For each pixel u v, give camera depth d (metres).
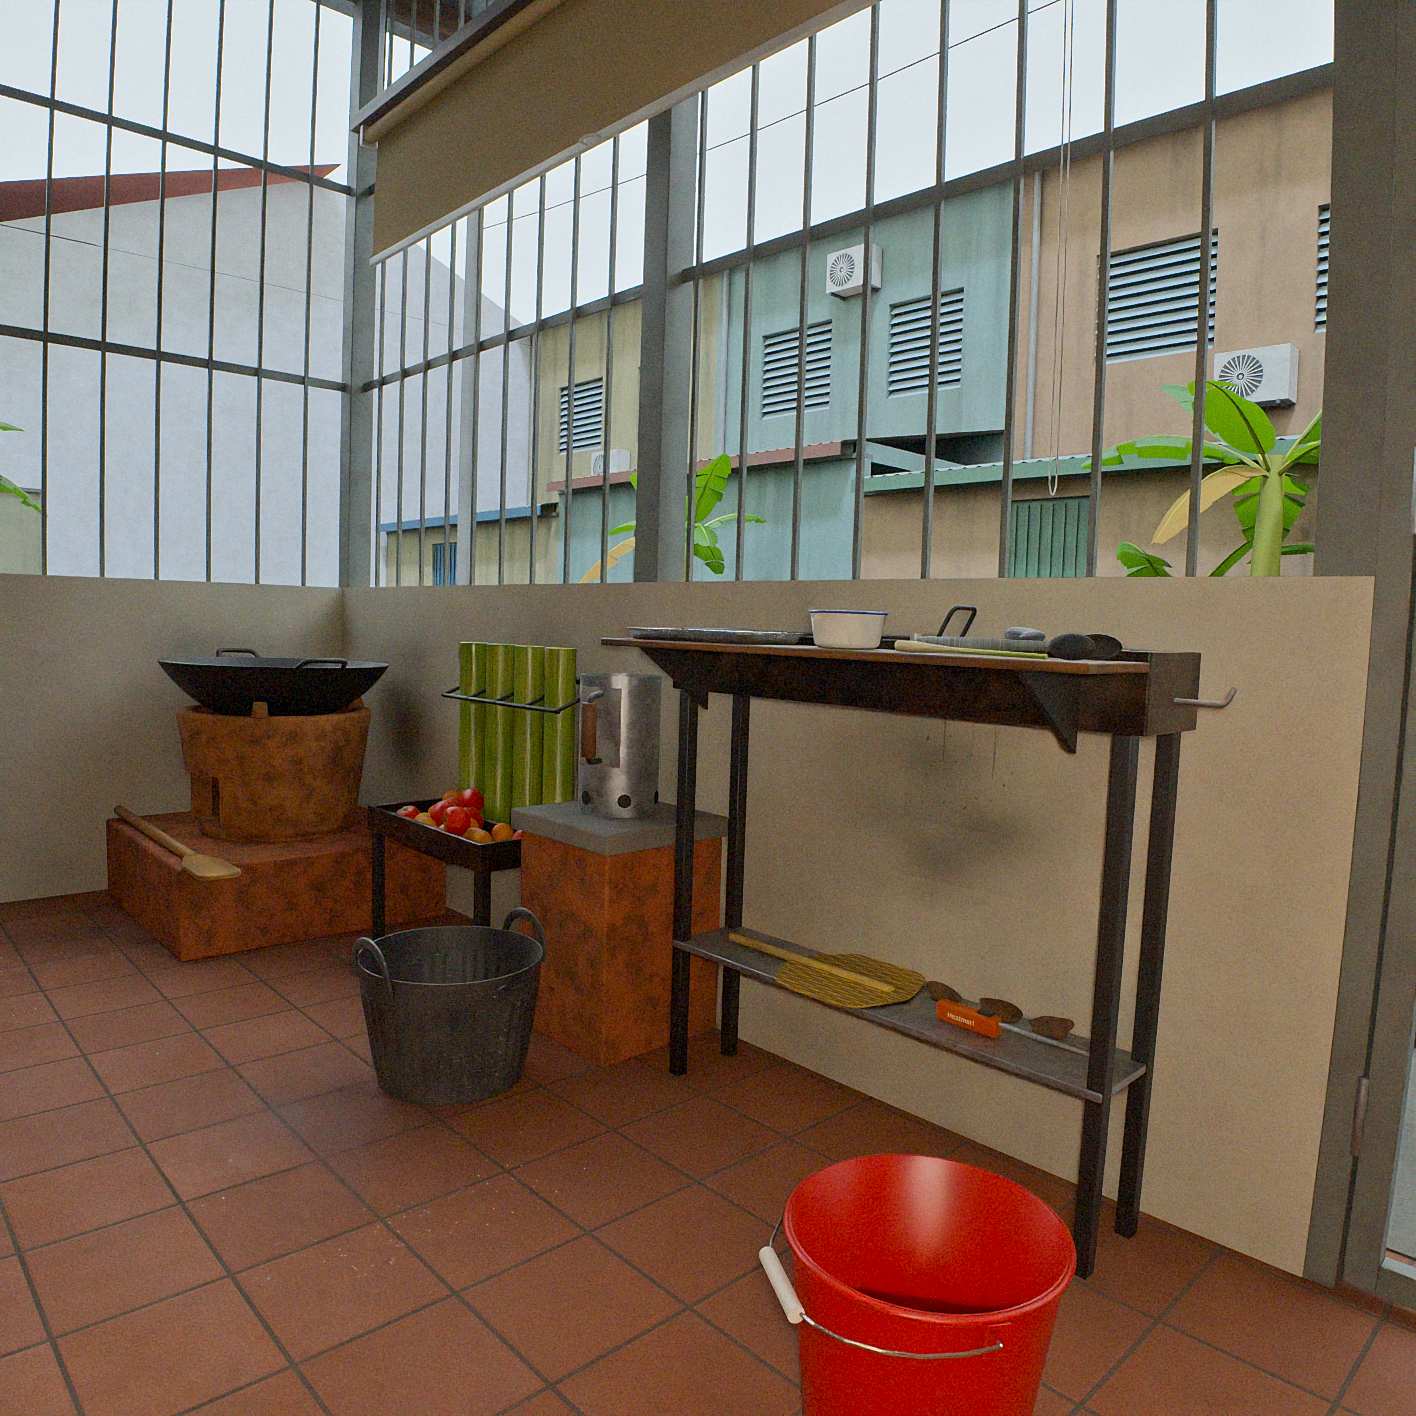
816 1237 1.006
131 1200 1.335
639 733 1.932
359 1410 0.990
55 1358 1.027
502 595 2.561
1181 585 1.338
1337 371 1.217
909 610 1.662
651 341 2.165
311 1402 0.997
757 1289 1.215
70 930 2.464
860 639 1.343
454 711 2.757
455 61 2.560
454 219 2.638
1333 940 1.213
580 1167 1.486
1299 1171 1.244
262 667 2.444
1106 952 1.214
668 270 2.128
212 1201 1.347
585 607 2.307
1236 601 1.287
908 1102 1.692
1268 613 1.259
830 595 1.783
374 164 3.245
